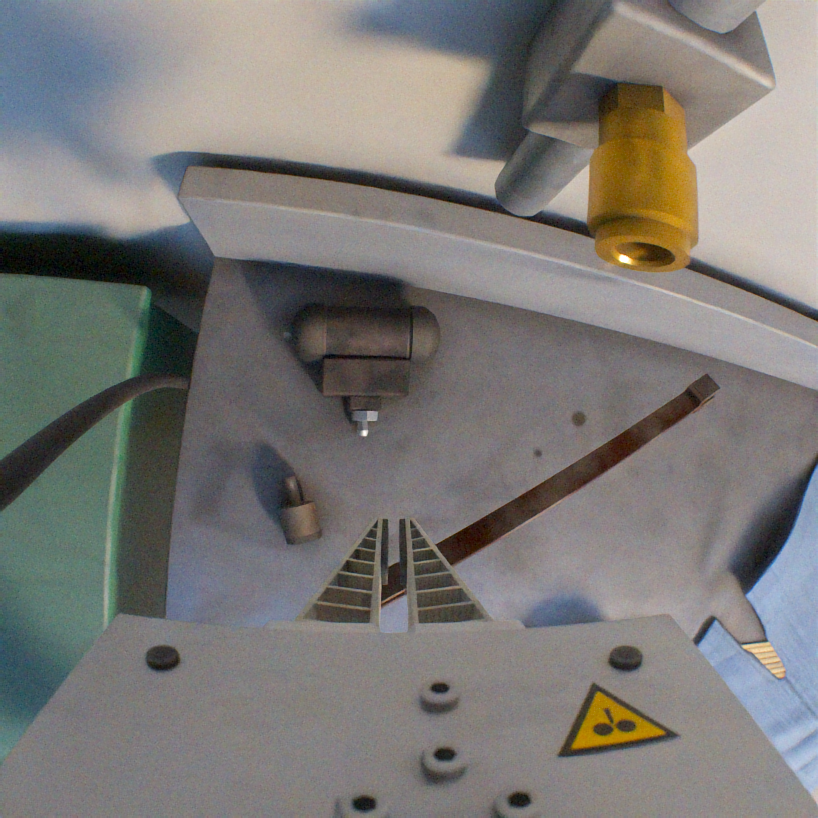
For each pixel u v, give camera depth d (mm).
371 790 57
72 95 176
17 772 50
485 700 78
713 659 367
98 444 324
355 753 67
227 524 330
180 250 420
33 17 117
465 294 342
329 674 86
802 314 299
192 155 243
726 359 365
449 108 183
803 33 86
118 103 188
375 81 171
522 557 352
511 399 352
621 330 355
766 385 378
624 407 361
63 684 73
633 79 99
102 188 288
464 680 84
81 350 323
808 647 382
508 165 188
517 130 190
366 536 183
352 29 141
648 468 363
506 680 83
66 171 259
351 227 253
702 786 53
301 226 259
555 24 108
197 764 61
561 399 356
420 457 344
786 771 50
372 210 242
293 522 314
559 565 355
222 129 215
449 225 246
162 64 161
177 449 490
